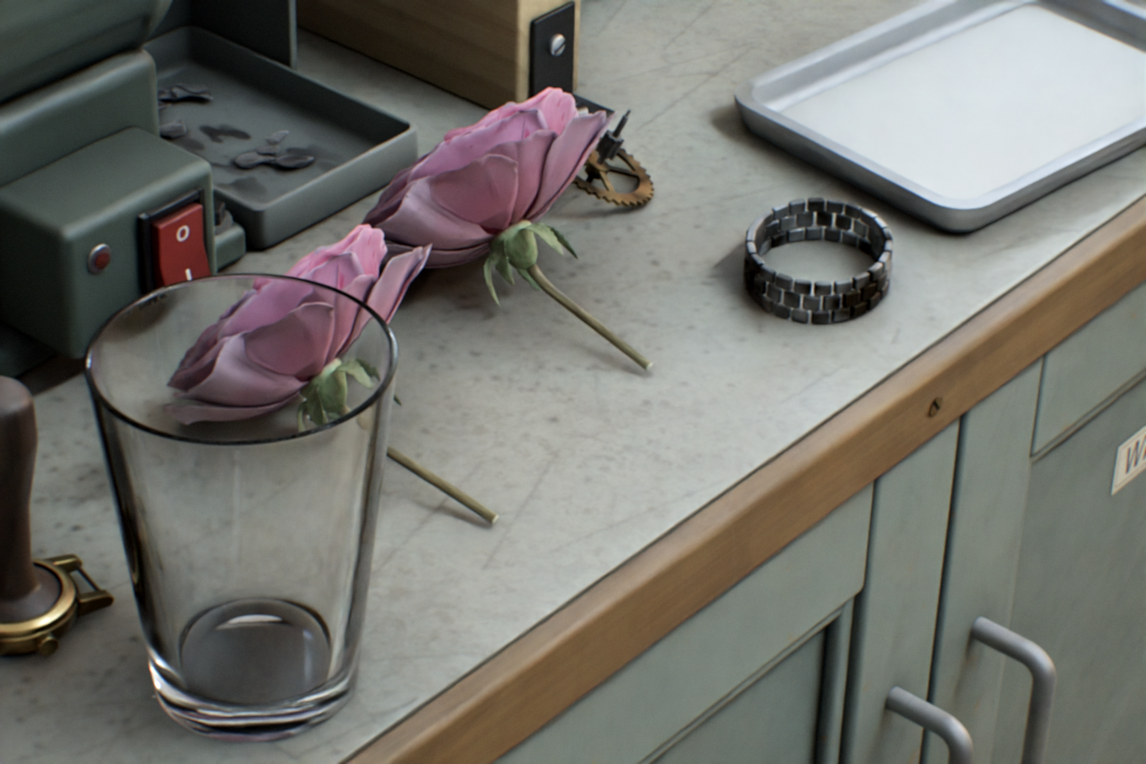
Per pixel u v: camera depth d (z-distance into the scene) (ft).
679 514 3.213
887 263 3.571
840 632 3.619
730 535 3.223
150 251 3.340
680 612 3.201
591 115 3.437
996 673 4.019
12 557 2.954
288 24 3.901
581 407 3.384
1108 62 4.117
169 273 3.361
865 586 3.598
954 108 3.990
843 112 3.972
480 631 3.033
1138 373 4.010
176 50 4.021
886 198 3.780
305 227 3.692
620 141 3.754
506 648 3.015
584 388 3.417
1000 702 4.166
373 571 3.113
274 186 3.769
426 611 3.058
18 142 3.324
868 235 3.672
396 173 3.793
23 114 3.324
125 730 2.888
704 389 3.422
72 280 3.275
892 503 3.557
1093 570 4.250
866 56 4.089
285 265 3.629
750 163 3.876
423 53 4.017
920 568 3.693
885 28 4.102
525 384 3.421
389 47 4.058
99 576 3.094
